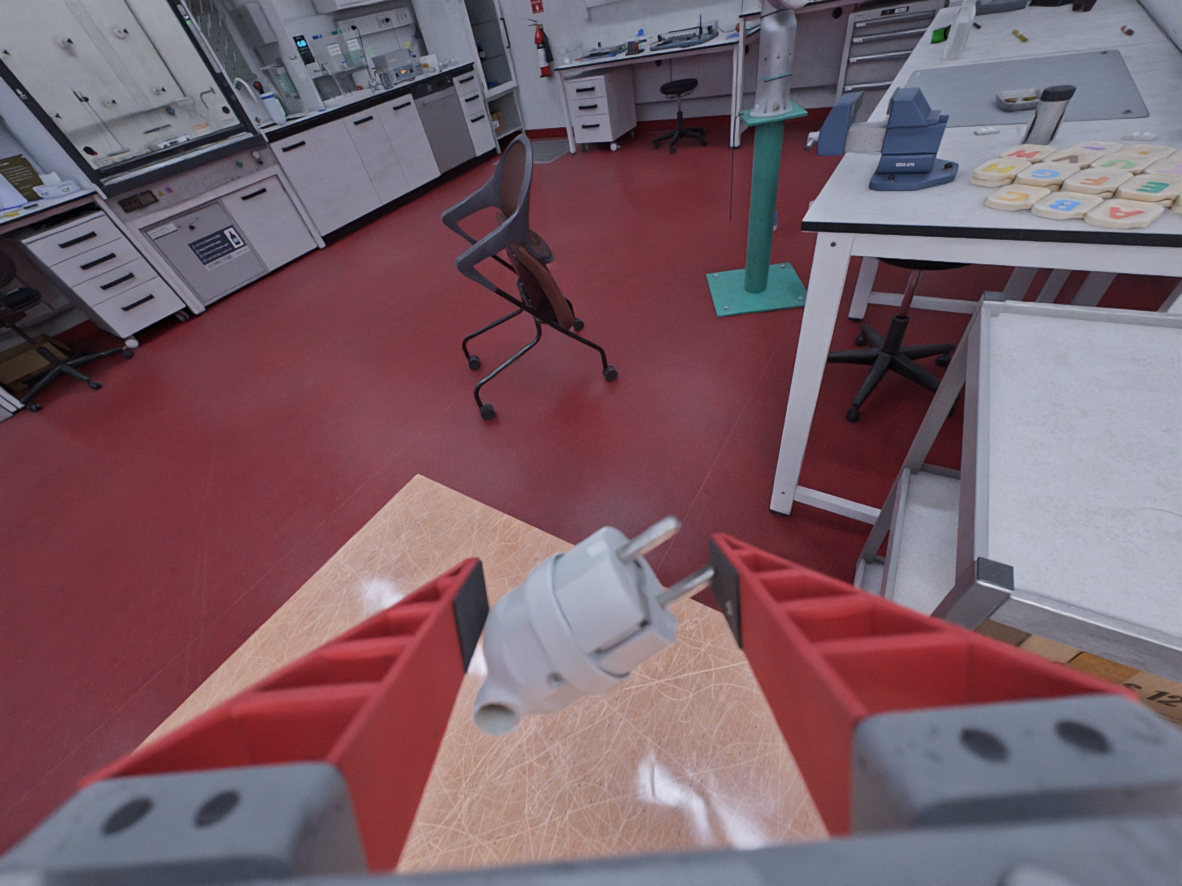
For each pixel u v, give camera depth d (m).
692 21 4.244
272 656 0.457
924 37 1.735
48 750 1.322
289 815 0.056
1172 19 1.210
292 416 2.325
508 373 2.253
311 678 0.092
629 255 2.951
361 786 0.068
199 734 0.075
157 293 3.303
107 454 2.383
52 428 2.689
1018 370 0.553
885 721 0.060
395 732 0.079
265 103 3.574
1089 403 0.502
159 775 0.064
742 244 2.779
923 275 2.213
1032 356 0.565
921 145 0.816
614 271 2.828
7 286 3.166
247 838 0.054
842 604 0.091
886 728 0.059
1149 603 0.360
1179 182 0.657
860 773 0.061
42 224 2.919
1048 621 0.366
